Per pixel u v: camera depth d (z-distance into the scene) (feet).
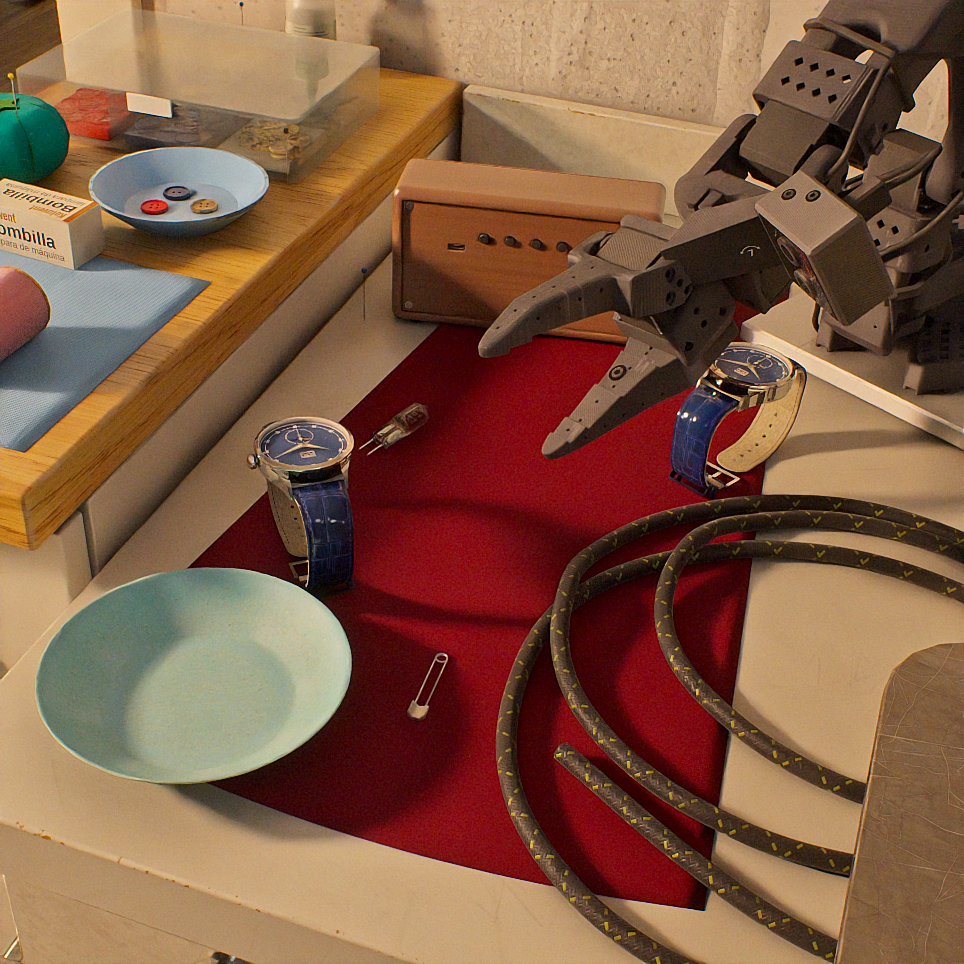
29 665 1.862
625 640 1.947
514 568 2.061
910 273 2.305
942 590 2.043
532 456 2.291
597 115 2.968
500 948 1.543
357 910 1.575
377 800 1.700
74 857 1.644
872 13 1.981
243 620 1.909
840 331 2.416
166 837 1.645
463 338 2.582
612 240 1.915
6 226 2.329
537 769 1.751
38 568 2.007
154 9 3.249
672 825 1.688
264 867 1.616
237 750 1.737
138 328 2.180
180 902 1.619
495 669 1.890
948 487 2.274
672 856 1.632
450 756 1.762
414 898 1.591
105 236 2.424
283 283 2.443
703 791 1.733
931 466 2.319
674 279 1.841
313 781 1.720
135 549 2.063
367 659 1.895
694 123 2.943
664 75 2.931
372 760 1.751
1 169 2.483
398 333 2.591
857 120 1.901
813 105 1.940
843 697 1.878
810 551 2.091
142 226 2.373
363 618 1.960
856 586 2.064
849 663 1.931
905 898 1.089
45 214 2.288
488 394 2.434
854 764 1.782
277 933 1.586
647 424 2.380
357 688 1.851
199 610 1.914
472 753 1.768
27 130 2.487
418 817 1.682
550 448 1.926
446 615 1.973
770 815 1.710
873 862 1.116
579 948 1.547
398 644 1.921
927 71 1.979
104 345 2.136
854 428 2.400
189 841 1.642
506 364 2.516
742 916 1.590
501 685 1.866
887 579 2.080
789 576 2.076
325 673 1.812
